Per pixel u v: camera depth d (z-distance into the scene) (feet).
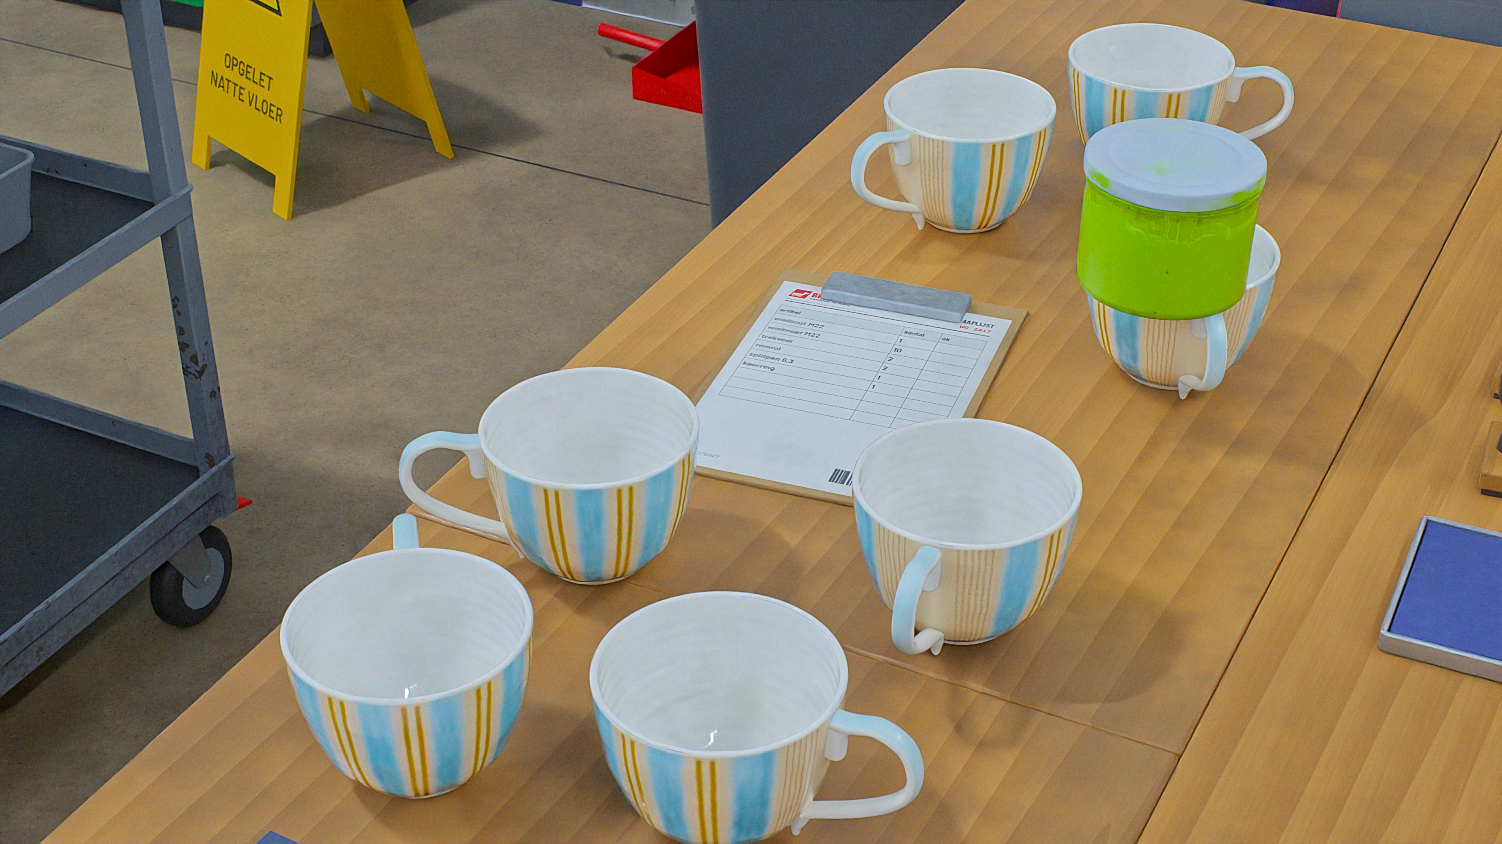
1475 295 4.548
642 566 3.687
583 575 3.658
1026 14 5.772
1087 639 3.613
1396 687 3.512
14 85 12.855
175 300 7.889
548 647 3.597
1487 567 3.717
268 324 10.585
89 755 8.032
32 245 7.534
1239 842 3.222
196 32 13.493
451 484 3.984
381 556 3.360
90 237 7.581
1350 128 5.204
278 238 11.302
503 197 11.677
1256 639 3.613
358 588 3.365
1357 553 3.809
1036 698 3.490
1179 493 3.959
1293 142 5.142
